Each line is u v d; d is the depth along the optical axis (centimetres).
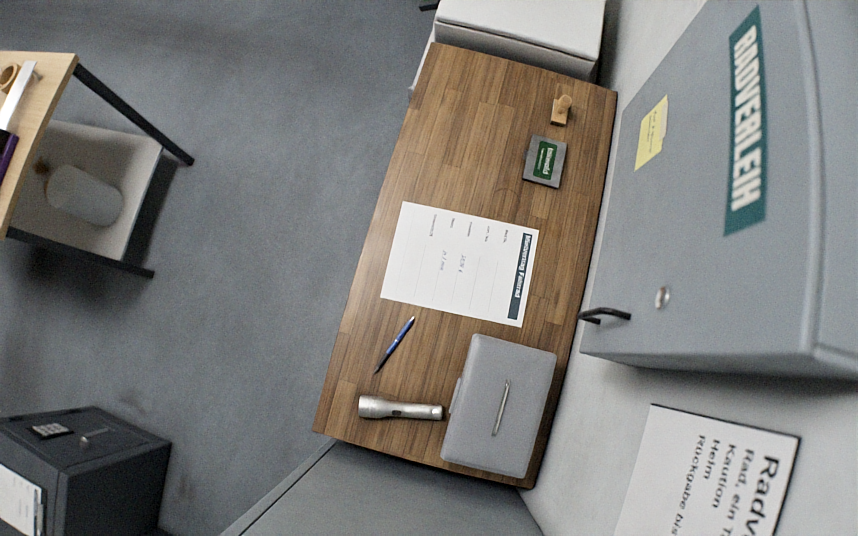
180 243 185.6
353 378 89.3
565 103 91.0
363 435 87.5
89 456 126.4
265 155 191.8
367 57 199.6
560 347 90.4
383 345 90.4
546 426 87.9
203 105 196.3
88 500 117.1
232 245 185.4
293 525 51.7
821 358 19.1
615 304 49.5
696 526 33.5
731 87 31.6
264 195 188.9
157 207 188.3
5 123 94.8
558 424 84.8
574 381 83.2
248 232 186.3
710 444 36.0
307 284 183.0
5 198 97.8
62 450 120.6
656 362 43.2
